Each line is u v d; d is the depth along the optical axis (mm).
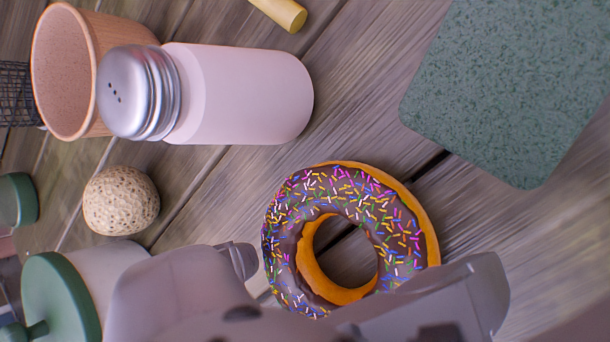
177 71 148
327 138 223
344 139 216
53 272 276
